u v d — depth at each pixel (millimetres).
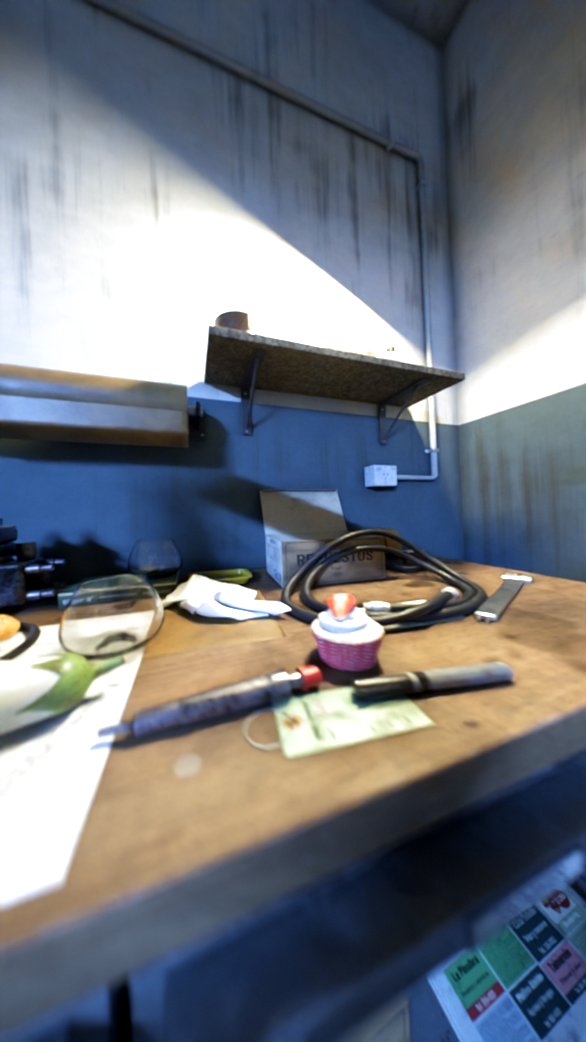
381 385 722
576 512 677
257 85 749
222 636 323
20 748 172
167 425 523
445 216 963
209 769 156
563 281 684
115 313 629
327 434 799
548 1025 339
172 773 154
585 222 643
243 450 719
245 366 612
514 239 781
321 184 807
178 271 675
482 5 839
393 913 144
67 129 606
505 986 368
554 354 706
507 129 788
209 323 697
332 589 505
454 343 966
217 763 160
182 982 125
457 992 364
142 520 640
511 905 151
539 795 202
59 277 596
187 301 680
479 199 869
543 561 744
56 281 594
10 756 166
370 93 869
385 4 883
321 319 799
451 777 157
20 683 182
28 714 178
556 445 709
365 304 849
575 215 659
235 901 117
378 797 141
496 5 803
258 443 732
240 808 135
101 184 625
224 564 698
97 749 170
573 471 679
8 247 569
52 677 191
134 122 649
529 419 763
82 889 107
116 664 225
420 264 922
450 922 141
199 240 692
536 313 739
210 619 376
